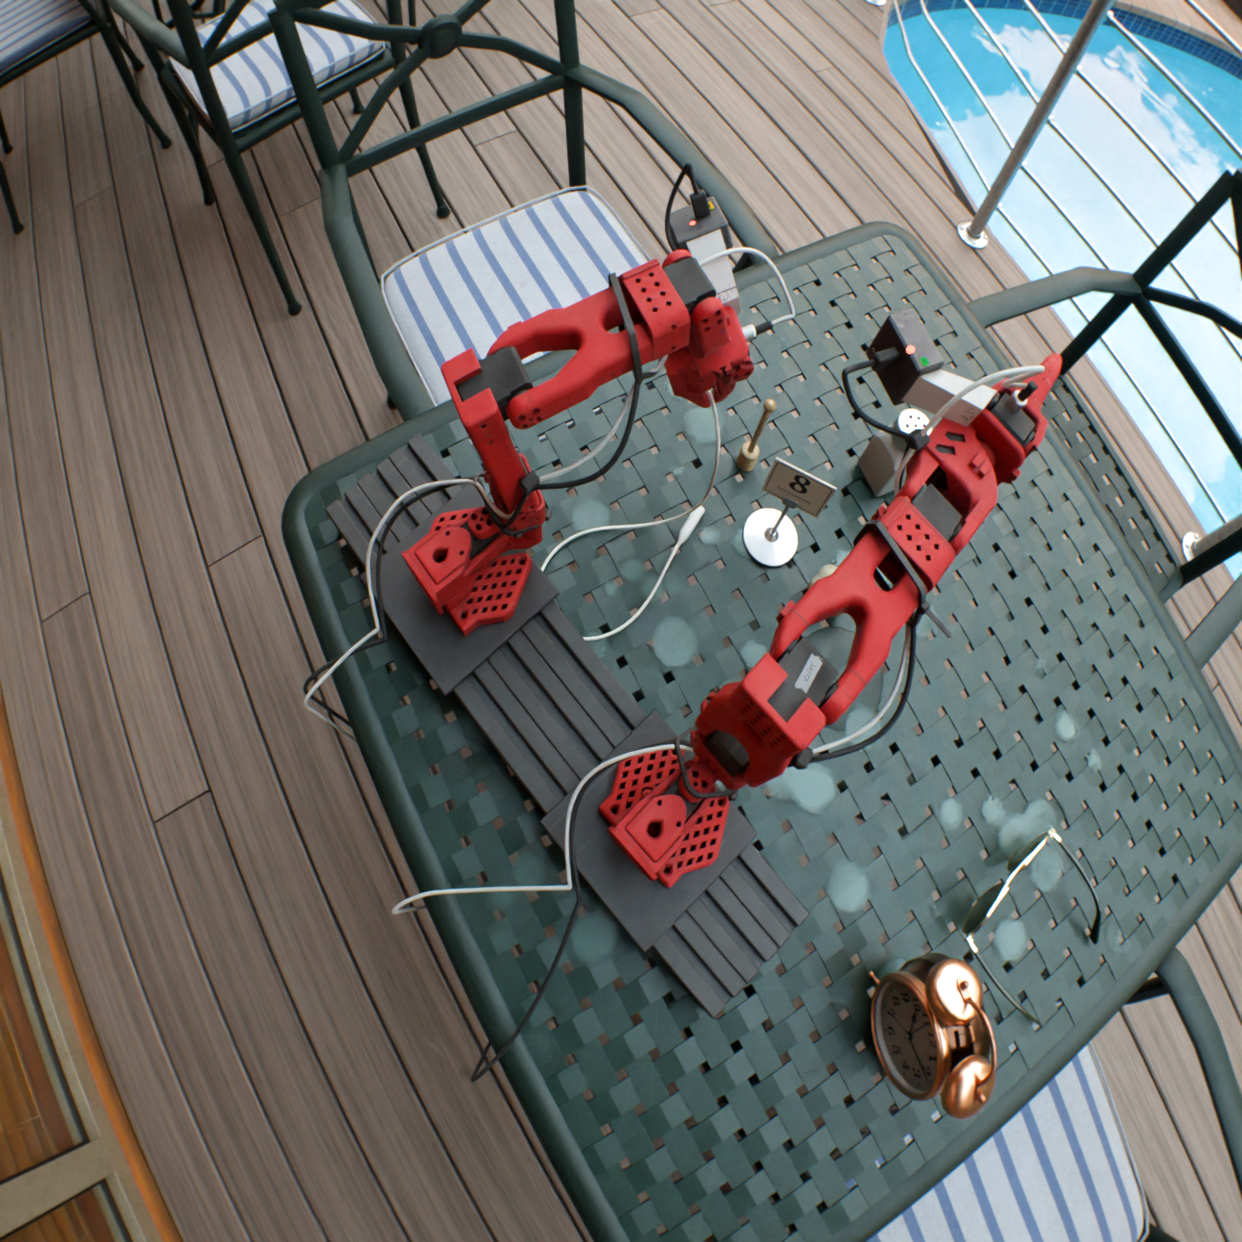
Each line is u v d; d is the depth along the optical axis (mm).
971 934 607
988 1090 483
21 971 1123
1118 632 751
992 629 743
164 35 1077
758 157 1941
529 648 661
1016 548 774
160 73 1389
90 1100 1073
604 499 758
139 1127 1101
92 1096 1085
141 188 1803
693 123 1967
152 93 1945
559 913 631
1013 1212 759
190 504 1503
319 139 945
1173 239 954
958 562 763
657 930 586
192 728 1353
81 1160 963
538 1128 570
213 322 1657
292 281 1706
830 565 710
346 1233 1083
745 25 2164
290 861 1291
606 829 610
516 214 1210
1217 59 2858
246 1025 1189
